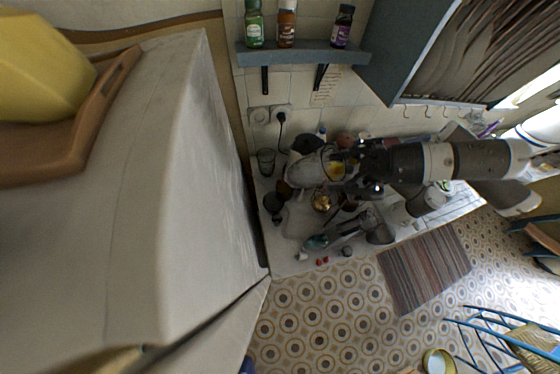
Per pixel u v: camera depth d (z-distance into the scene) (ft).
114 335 0.187
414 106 2.392
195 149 0.539
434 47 0.867
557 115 2.156
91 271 0.228
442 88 1.301
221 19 1.040
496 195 0.705
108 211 0.289
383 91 1.324
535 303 3.943
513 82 1.268
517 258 4.646
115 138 0.387
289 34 1.053
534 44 1.023
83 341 0.179
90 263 0.234
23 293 0.202
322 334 3.678
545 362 2.344
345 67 1.637
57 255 0.231
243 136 2.266
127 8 0.779
